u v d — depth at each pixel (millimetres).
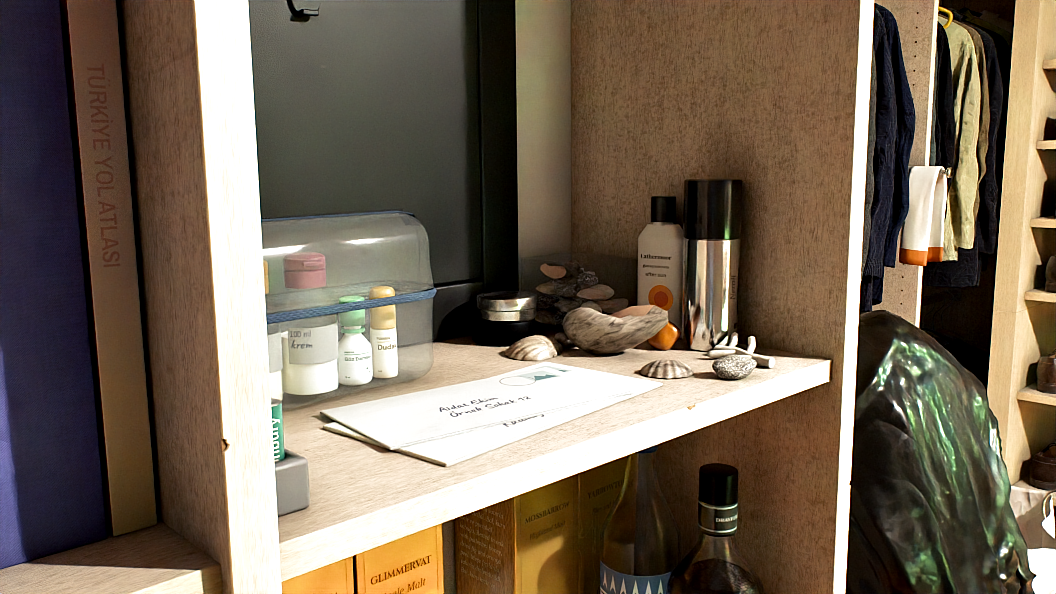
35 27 355
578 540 848
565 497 827
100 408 390
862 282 2055
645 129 837
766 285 762
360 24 716
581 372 680
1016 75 2344
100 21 371
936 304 3009
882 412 975
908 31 2041
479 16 801
